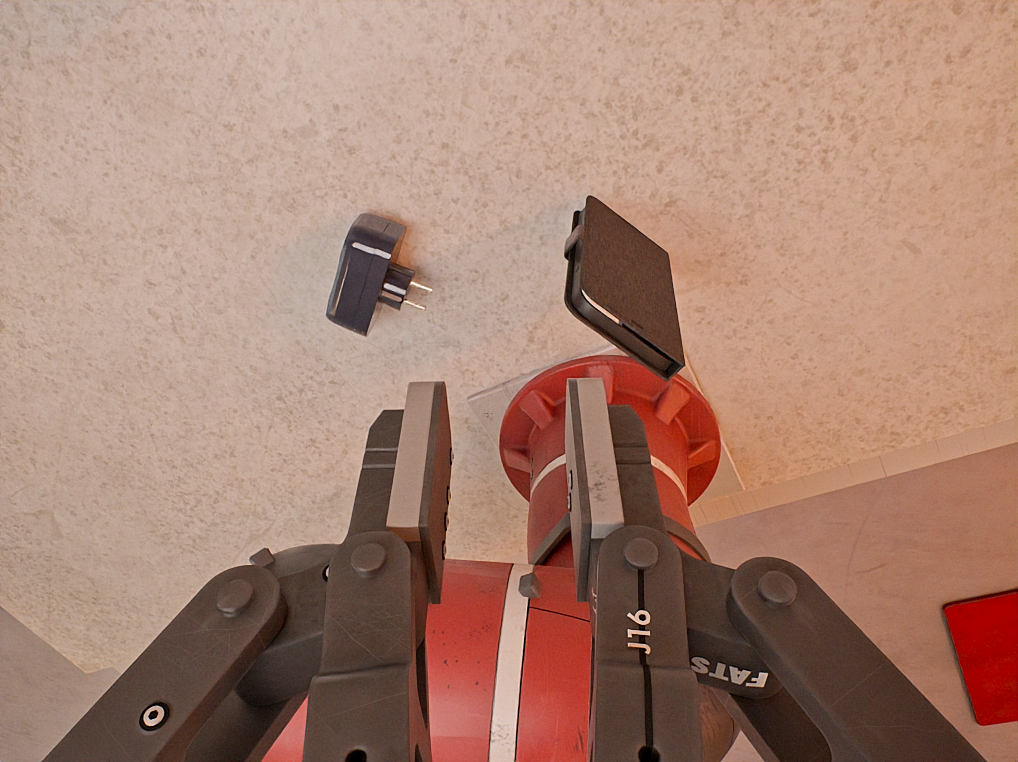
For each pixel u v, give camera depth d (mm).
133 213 633
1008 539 1775
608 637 98
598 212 556
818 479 715
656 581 104
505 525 797
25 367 748
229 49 546
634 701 86
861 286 594
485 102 546
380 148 575
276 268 648
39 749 2994
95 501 853
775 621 99
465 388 699
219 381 729
